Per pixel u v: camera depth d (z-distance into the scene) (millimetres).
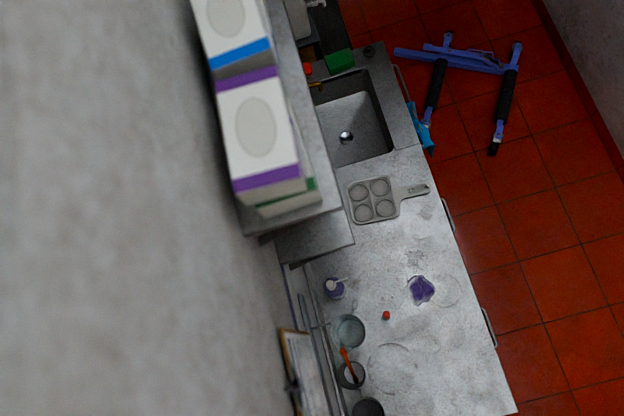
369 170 1816
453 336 1603
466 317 1614
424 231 1718
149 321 443
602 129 2539
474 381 1554
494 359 1564
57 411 293
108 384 352
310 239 1203
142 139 555
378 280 1693
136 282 440
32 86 368
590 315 2342
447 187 2633
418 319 1636
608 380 2251
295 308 1249
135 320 418
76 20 476
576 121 2628
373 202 1762
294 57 987
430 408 1552
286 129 785
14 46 360
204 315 586
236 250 828
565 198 2519
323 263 1741
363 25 3012
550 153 2599
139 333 418
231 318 689
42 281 314
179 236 581
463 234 2547
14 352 287
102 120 468
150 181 542
